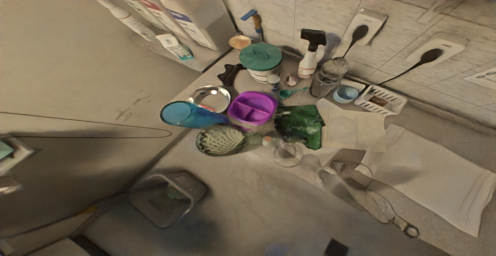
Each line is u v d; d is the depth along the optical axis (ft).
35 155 1.988
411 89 1.534
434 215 1.267
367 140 1.483
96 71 1.926
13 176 1.948
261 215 3.774
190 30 1.593
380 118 1.562
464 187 1.333
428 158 1.420
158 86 2.752
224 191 3.961
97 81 2.000
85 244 3.469
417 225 1.242
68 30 1.542
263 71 1.359
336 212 3.803
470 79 1.137
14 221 2.305
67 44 1.596
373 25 1.009
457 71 1.127
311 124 1.411
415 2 0.851
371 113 1.580
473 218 1.245
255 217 3.758
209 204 3.854
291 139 1.417
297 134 1.397
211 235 3.624
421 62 1.056
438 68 1.175
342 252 3.509
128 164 3.420
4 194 1.787
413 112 1.598
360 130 1.522
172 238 3.600
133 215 3.763
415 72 1.310
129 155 3.271
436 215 1.267
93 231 3.643
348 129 1.525
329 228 3.683
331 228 3.684
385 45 1.193
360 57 1.435
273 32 1.667
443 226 1.240
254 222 3.721
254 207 3.835
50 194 2.471
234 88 1.693
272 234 3.636
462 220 1.243
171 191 3.625
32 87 1.597
